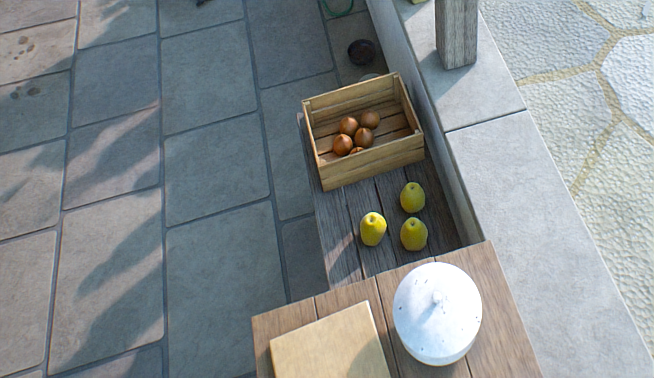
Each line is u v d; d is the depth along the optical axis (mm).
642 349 1703
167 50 3374
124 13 3568
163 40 3429
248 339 2412
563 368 1682
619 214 2660
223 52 3346
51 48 3423
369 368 1521
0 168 2955
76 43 3444
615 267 2519
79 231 2733
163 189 2845
